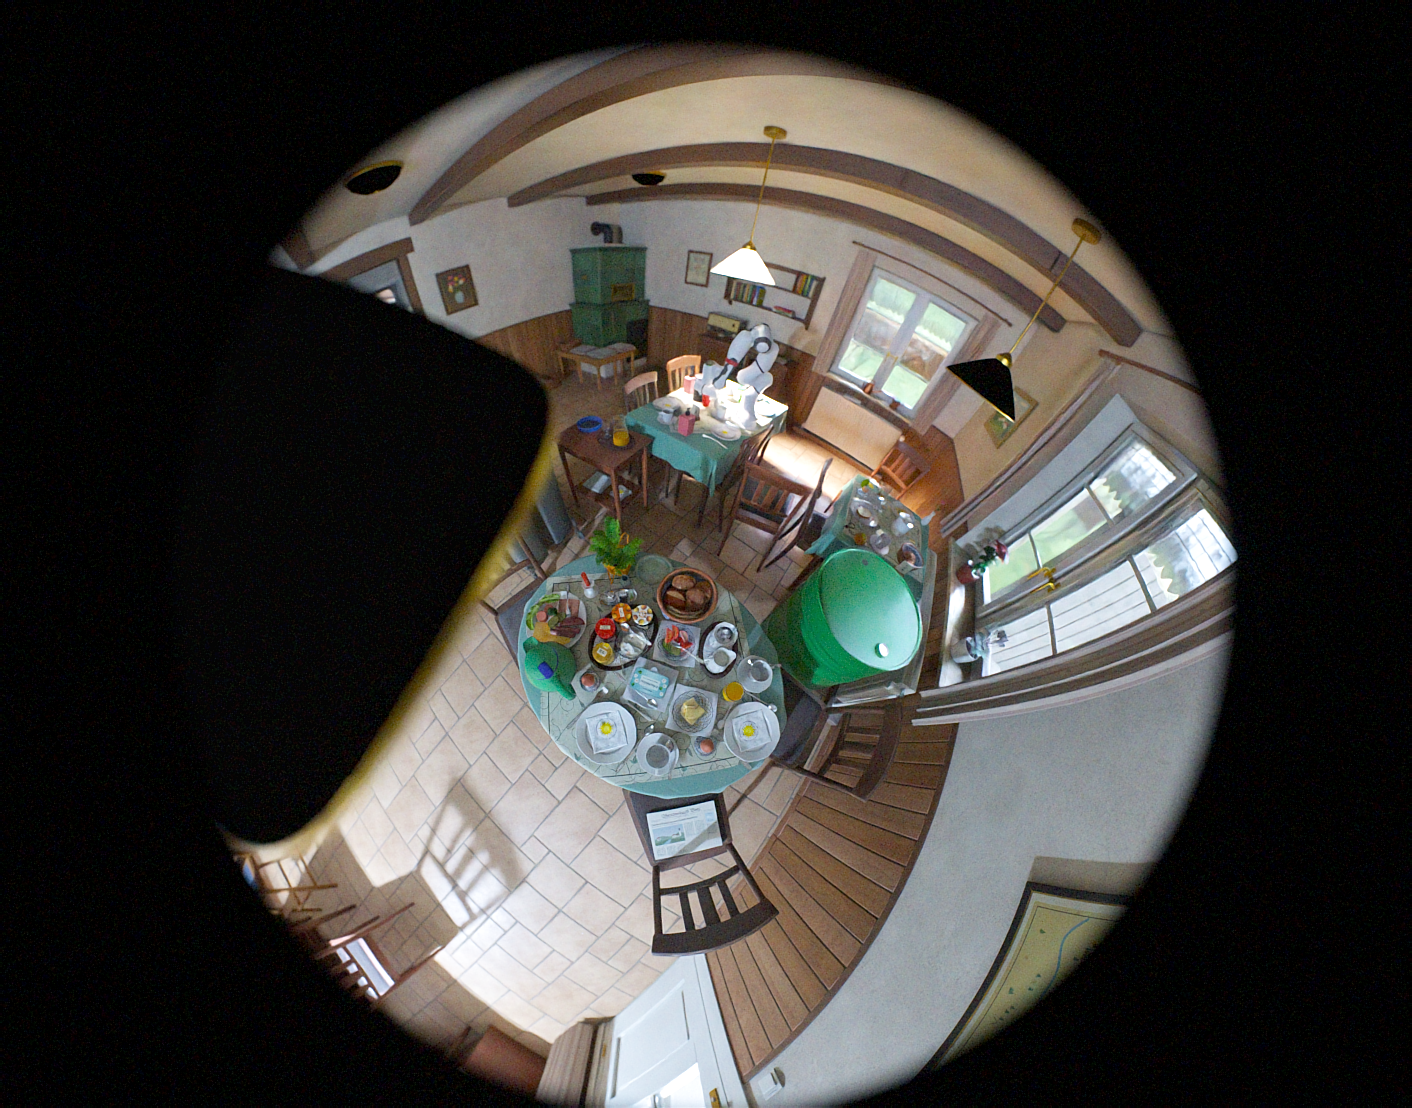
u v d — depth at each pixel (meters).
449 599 0.072
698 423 1.758
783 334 2.539
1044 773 0.338
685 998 0.533
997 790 0.443
